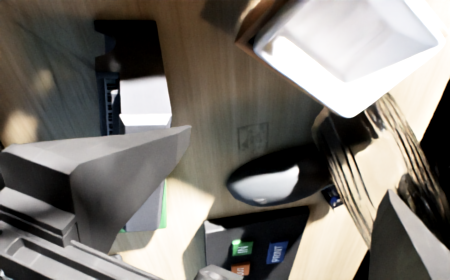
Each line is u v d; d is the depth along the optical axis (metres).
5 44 0.295
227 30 0.304
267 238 0.539
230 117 0.377
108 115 0.290
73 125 0.366
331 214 0.533
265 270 0.619
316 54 0.301
